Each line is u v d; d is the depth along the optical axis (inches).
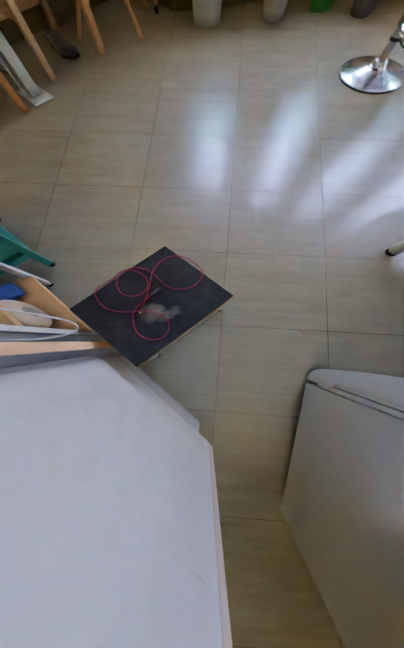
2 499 7.23
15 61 36.98
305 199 36.21
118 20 47.48
